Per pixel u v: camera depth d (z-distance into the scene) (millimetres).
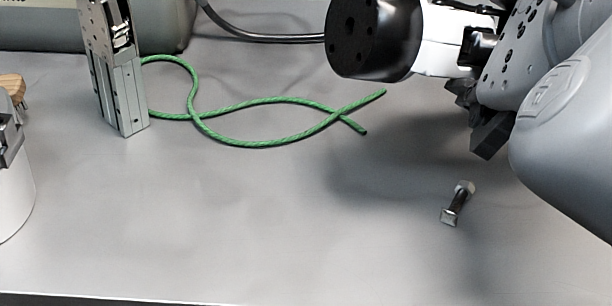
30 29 960
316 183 855
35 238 822
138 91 878
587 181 448
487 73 669
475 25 734
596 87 448
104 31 830
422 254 801
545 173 455
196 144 889
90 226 829
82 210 841
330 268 794
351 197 843
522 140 465
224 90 935
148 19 940
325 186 852
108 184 860
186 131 900
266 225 825
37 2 938
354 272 790
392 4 715
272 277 789
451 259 797
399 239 812
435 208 833
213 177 862
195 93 934
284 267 795
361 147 882
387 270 791
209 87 939
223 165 871
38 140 897
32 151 888
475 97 699
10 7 946
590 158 443
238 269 795
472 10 810
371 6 715
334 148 882
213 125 905
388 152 877
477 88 677
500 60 655
